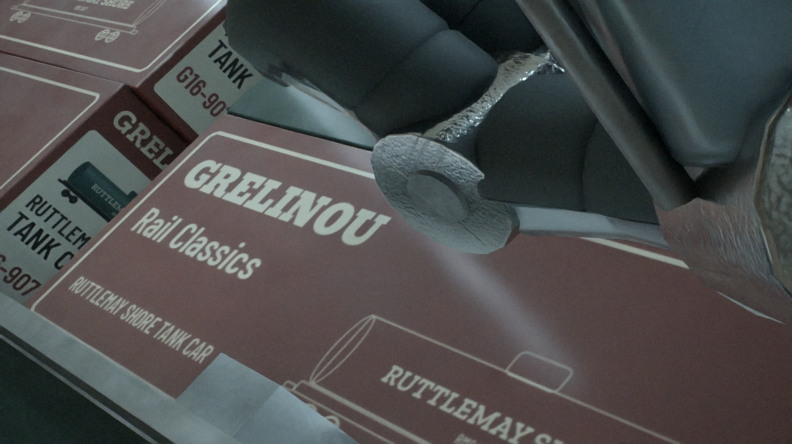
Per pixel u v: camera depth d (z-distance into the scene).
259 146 0.409
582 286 0.289
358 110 0.113
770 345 0.251
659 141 0.060
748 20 0.053
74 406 0.151
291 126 0.408
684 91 0.055
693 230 0.063
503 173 0.105
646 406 0.255
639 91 0.060
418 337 0.304
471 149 0.108
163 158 0.509
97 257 0.409
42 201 0.482
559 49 0.059
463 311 0.303
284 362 0.323
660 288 0.277
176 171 0.424
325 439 0.205
